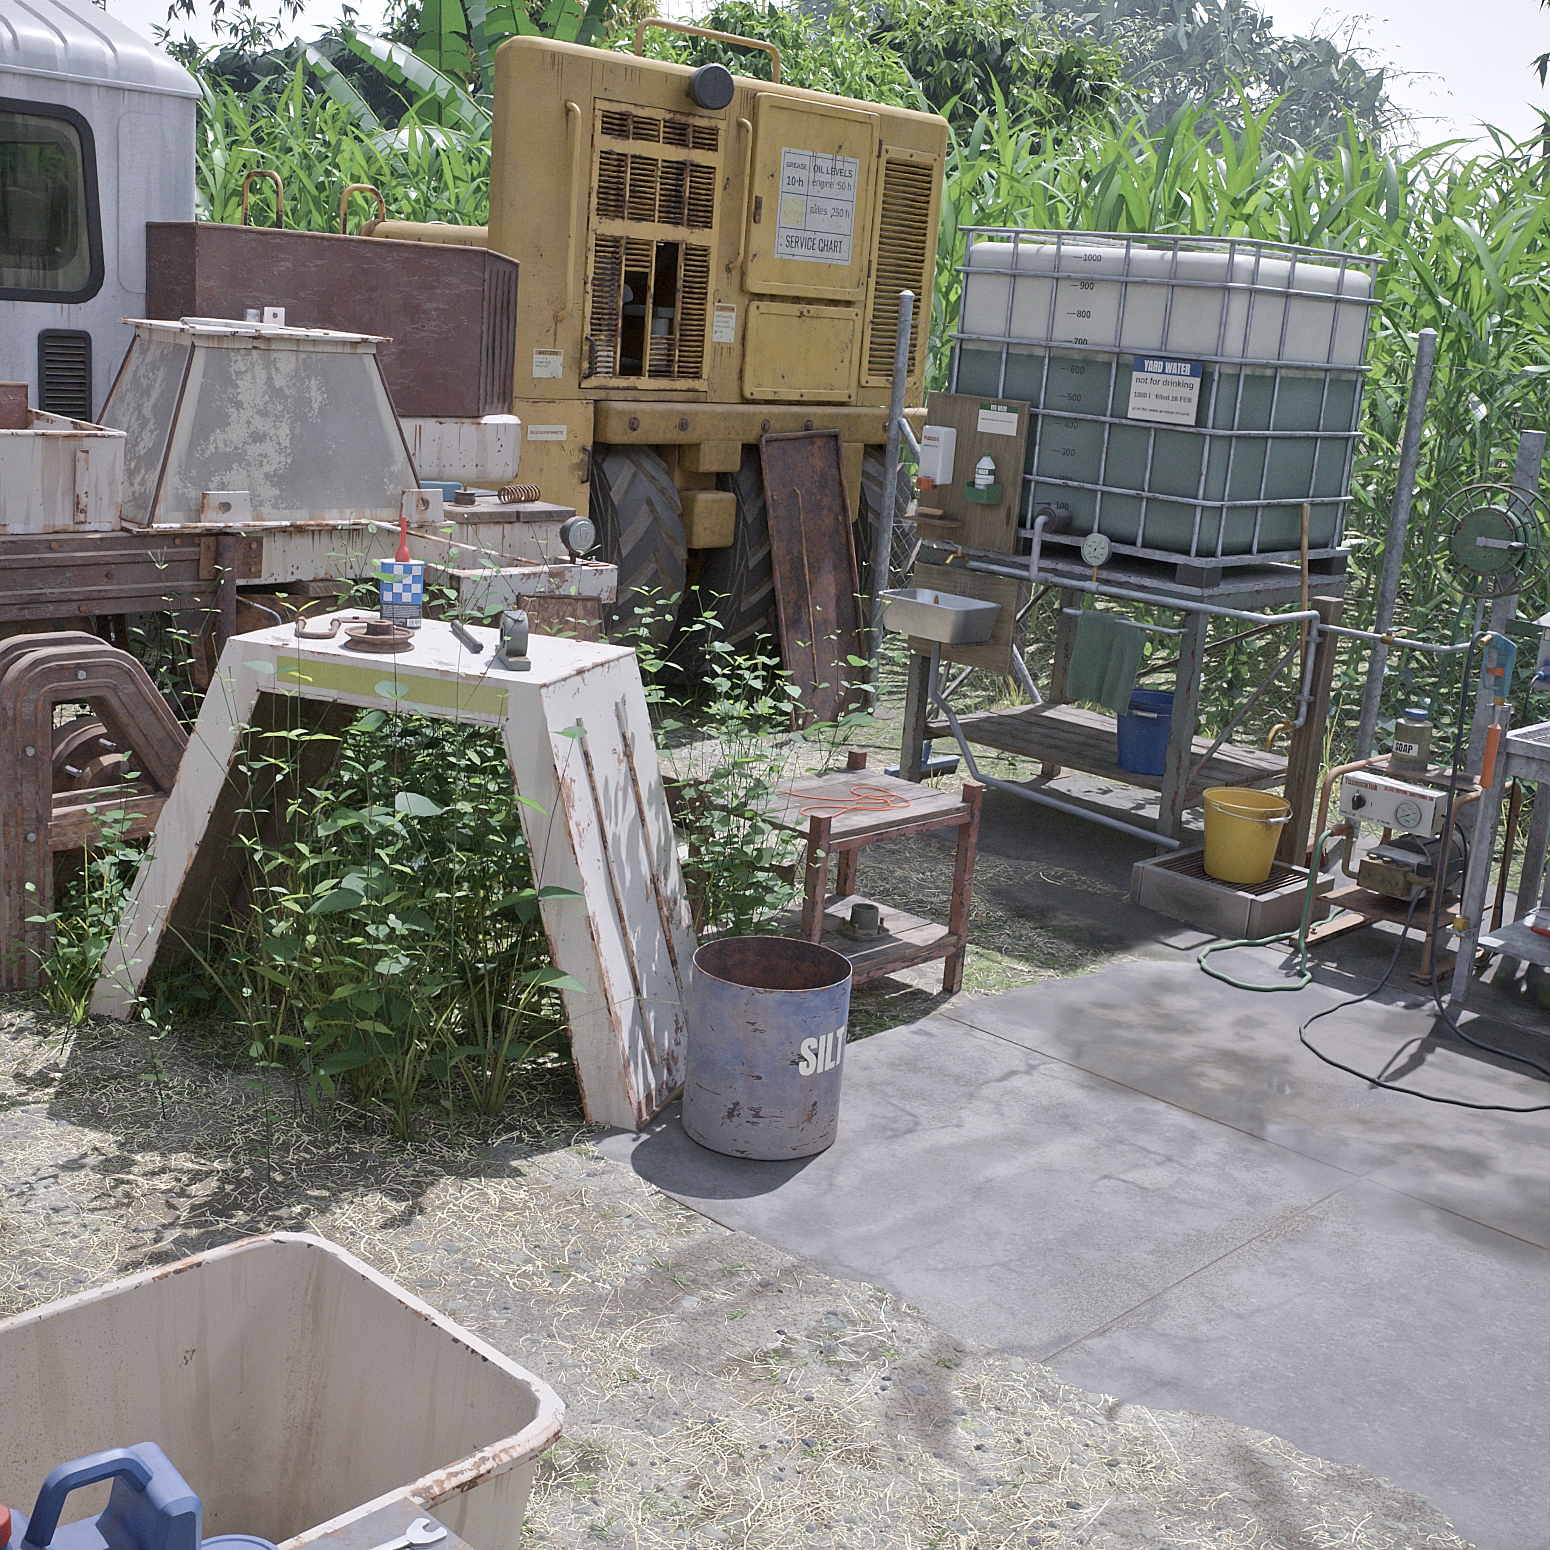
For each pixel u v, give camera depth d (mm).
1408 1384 3530
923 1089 4689
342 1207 3881
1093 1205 4145
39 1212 3764
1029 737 7210
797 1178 4160
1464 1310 3819
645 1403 3284
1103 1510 3090
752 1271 3758
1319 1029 5308
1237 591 6485
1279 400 6458
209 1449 2685
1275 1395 3457
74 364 5970
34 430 5036
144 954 4669
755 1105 4193
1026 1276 3814
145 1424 2607
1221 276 6168
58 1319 2497
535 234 7457
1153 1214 4125
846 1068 4779
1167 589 6415
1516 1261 4044
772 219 8304
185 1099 4318
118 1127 4154
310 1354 2721
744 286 8288
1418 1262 4004
